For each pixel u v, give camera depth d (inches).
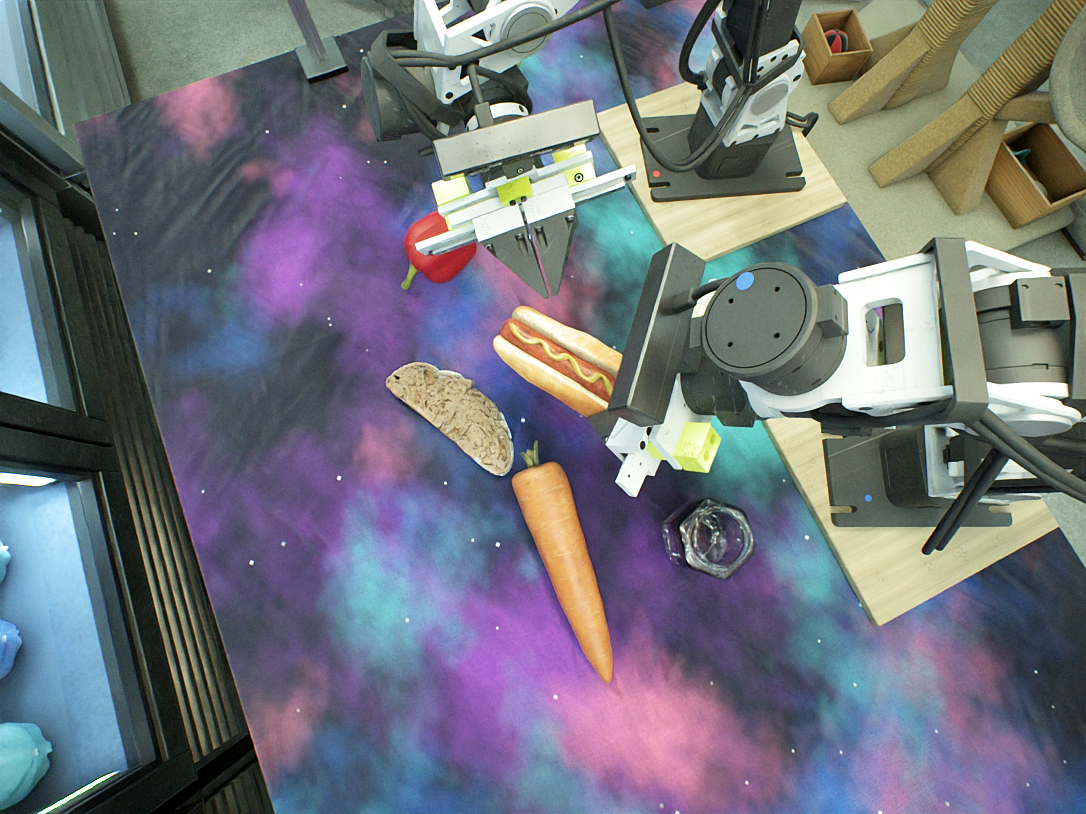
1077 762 22.12
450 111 16.88
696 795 21.51
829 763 21.91
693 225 27.17
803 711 22.37
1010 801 21.72
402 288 26.55
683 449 14.87
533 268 18.38
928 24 57.85
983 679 22.84
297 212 27.43
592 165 18.03
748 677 22.64
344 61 29.24
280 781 21.24
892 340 11.70
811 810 21.48
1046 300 9.49
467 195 18.02
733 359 10.66
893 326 11.77
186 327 25.77
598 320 26.40
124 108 28.71
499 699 22.20
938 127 59.25
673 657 22.77
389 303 26.34
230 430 24.62
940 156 62.51
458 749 21.70
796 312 9.91
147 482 43.23
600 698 22.30
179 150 28.16
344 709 21.94
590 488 24.42
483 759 21.63
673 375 13.49
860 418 11.06
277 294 26.30
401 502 24.04
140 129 28.42
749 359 10.39
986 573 23.94
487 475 24.44
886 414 10.75
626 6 31.31
